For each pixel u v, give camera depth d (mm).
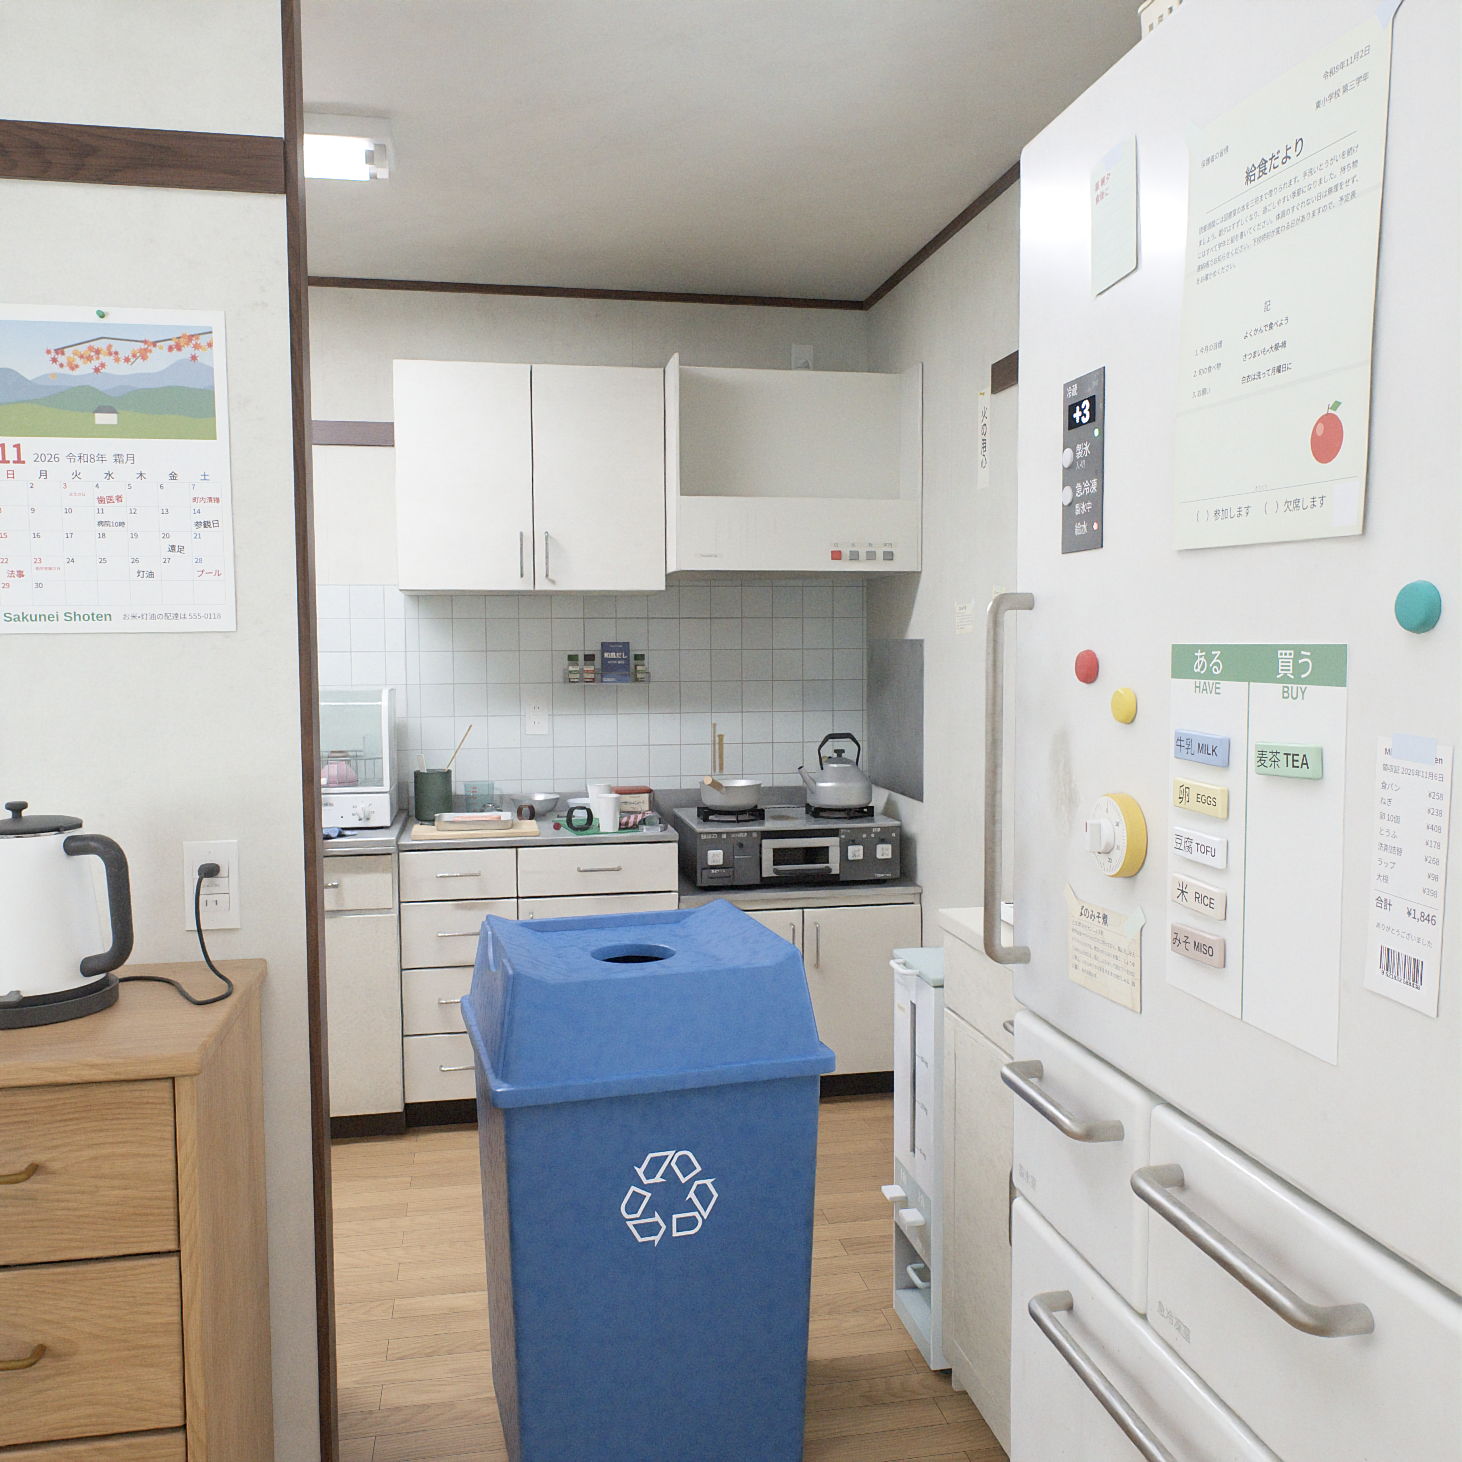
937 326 3451
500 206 3152
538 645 3943
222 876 1716
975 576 3216
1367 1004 758
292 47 1671
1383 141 729
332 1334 1824
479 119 2628
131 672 1686
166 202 1657
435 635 3884
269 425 1698
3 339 1629
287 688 1724
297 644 1722
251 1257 1634
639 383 3603
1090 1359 1052
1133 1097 1041
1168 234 960
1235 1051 893
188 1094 1340
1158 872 991
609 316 3922
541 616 3939
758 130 2692
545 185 3009
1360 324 746
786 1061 1892
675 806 4038
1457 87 676
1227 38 881
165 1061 1321
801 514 3529
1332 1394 797
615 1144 1846
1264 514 844
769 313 4012
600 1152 1841
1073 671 1127
